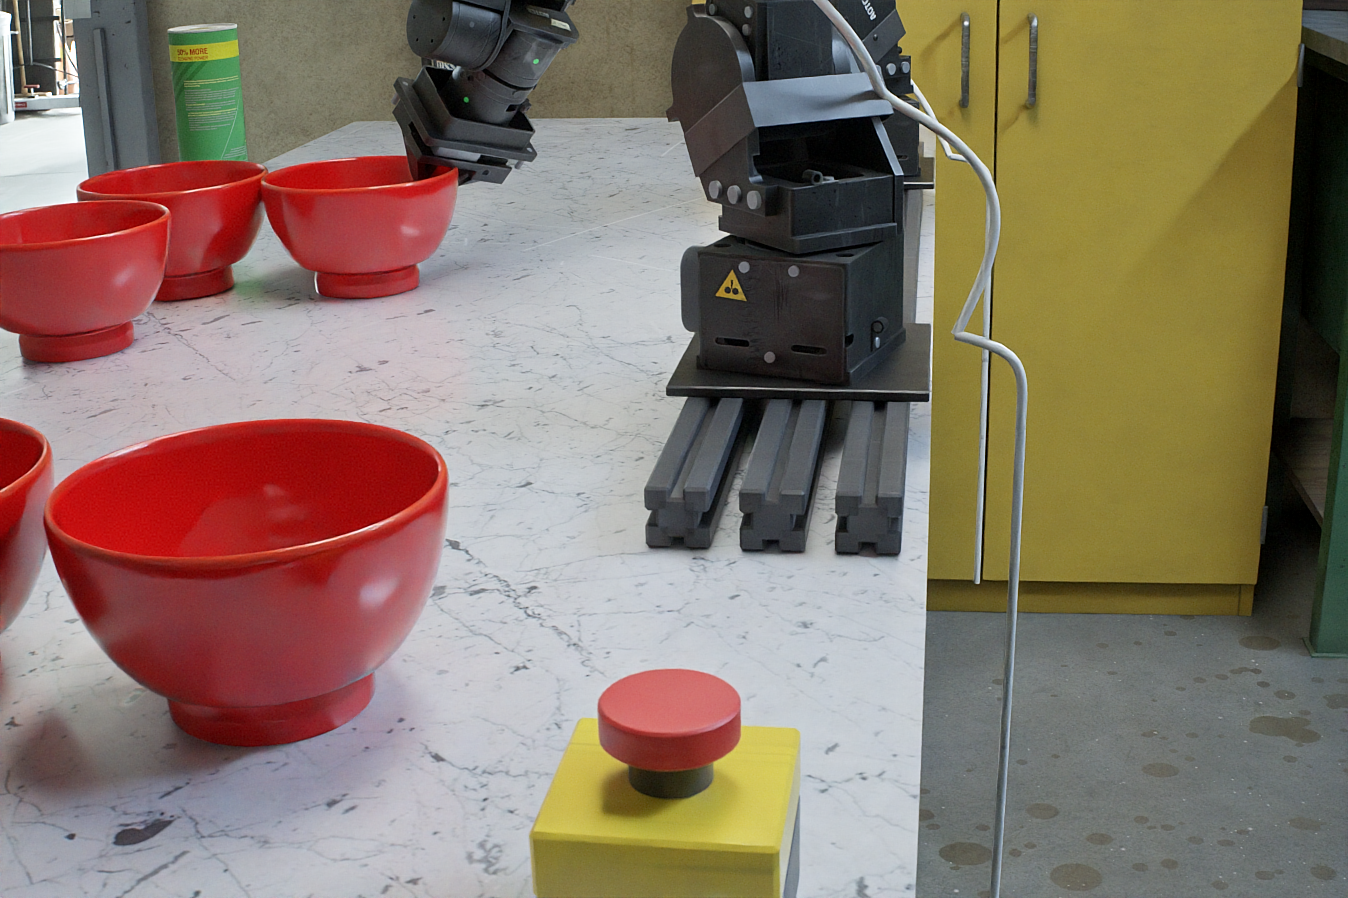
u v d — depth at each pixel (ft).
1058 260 7.815
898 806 1.816
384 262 3.988
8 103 28.381
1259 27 7.347
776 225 2.893
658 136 6.419
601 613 2.314
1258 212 7.626
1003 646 8.146
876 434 2.752
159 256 3.616
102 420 3.200
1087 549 8.273
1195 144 7.559
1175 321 7.844
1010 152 7.674
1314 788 6.756
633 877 1.457
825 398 2.874
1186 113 7.517
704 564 2.468
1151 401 7.986
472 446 2.998
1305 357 9.374
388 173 4.312
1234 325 7.815
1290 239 8.836
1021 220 7.773
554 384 3.345
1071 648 8.099
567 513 2.676
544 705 2.061
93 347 3.616
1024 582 8.447
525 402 3.237
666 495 2.497
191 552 2.178
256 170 4.266
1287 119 7.468
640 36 9.217
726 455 2.690
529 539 2.575
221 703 1.889
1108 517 8.206
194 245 3.999
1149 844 6.426
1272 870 6.205
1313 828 6.467
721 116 2.925
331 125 9.582
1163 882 6.173
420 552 1.922
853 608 2.309
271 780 1.894
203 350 3.663
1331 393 9.424
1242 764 6.974
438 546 1.977
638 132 6.531
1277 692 7.577
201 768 1.920
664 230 4.736
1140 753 7.106
